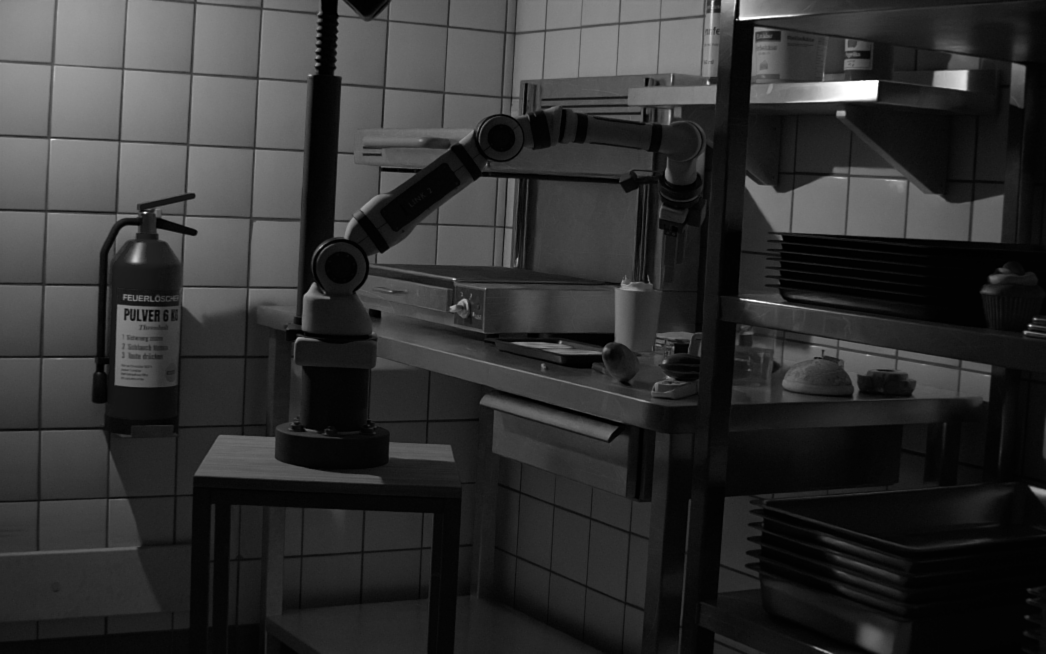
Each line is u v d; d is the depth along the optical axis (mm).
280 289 3698
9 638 3459
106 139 3465
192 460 3632
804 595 2129
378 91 3768
